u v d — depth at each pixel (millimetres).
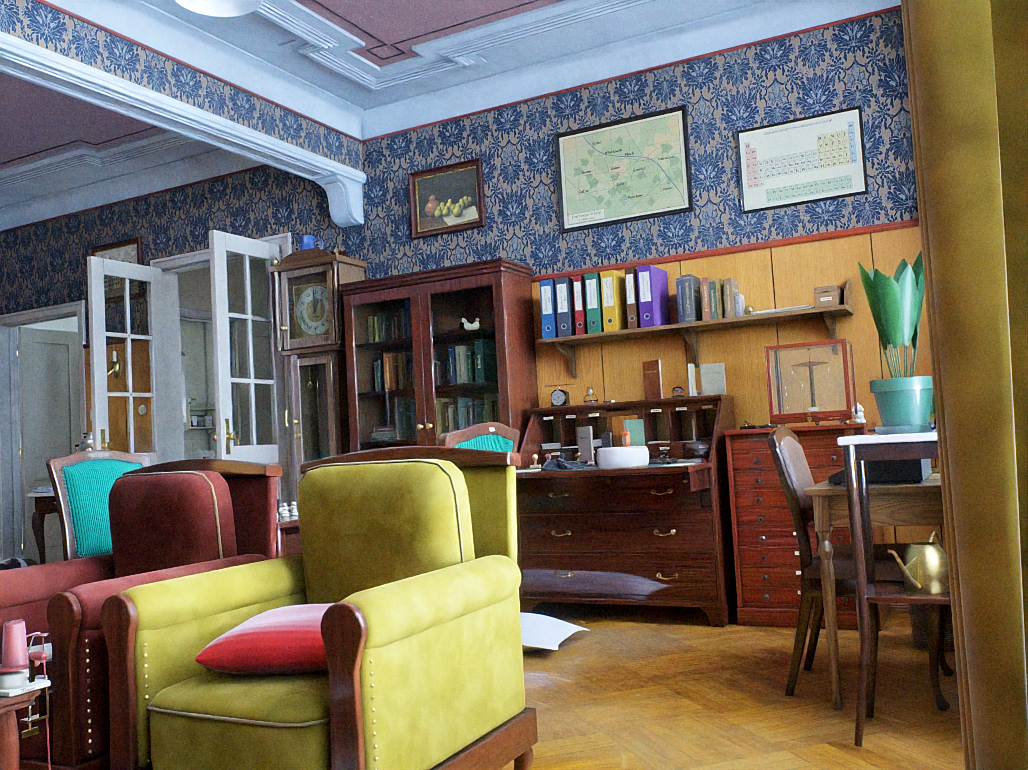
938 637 2817
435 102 5594
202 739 1793
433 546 2160
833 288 4270
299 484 2366
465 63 5058
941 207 731
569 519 4557
